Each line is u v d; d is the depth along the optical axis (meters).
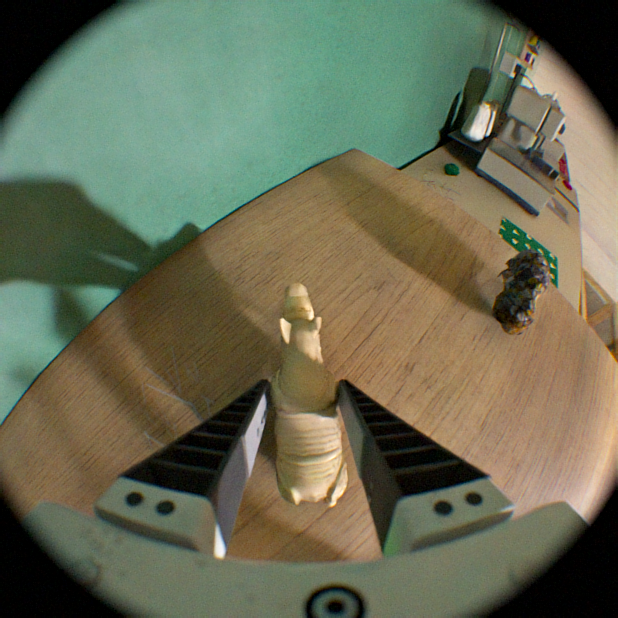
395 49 0.210
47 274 0.130
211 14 0.088
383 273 0.211
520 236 0.386
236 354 0.177
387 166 0.294
